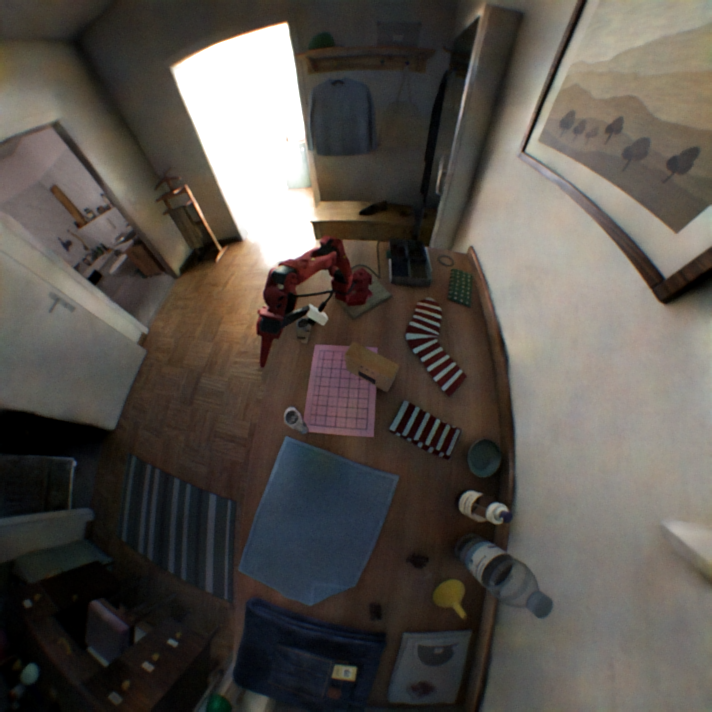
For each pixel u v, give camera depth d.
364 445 0.483
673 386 0.099
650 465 0.108
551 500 0.261
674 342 0.100
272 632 0.224
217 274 2.038
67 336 0.769
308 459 0.464
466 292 0.663
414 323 0.614
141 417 1.326
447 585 0.302
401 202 1.768
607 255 0.190
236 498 1.114
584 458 0.219
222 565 0.870
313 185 1.657
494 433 0.478
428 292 0.680
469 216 0.774
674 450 0.086
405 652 0.216
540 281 0.383
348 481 0.443
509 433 0.434
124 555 0.751
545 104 0.194
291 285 0.337
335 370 0.565
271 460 0.466
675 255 0.085
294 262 0.352
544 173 0.270
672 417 0.095
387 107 0.936
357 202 1.750
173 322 1.773
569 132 0.175
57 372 0.711
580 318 0.267
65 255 1.385
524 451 0.391
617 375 0.184
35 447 0.997
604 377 0.209
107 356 1.152
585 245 0.233
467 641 0.215
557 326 0.333
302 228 2.319
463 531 0.375
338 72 0.733
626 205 0.130
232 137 2.214
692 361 0.080
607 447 0.180
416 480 0.442
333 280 0.559
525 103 0.253
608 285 0.198
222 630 0.620
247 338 1.646
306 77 0.758
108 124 0.587
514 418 0.460
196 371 1.524
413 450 0.474
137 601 0.590
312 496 0.427
